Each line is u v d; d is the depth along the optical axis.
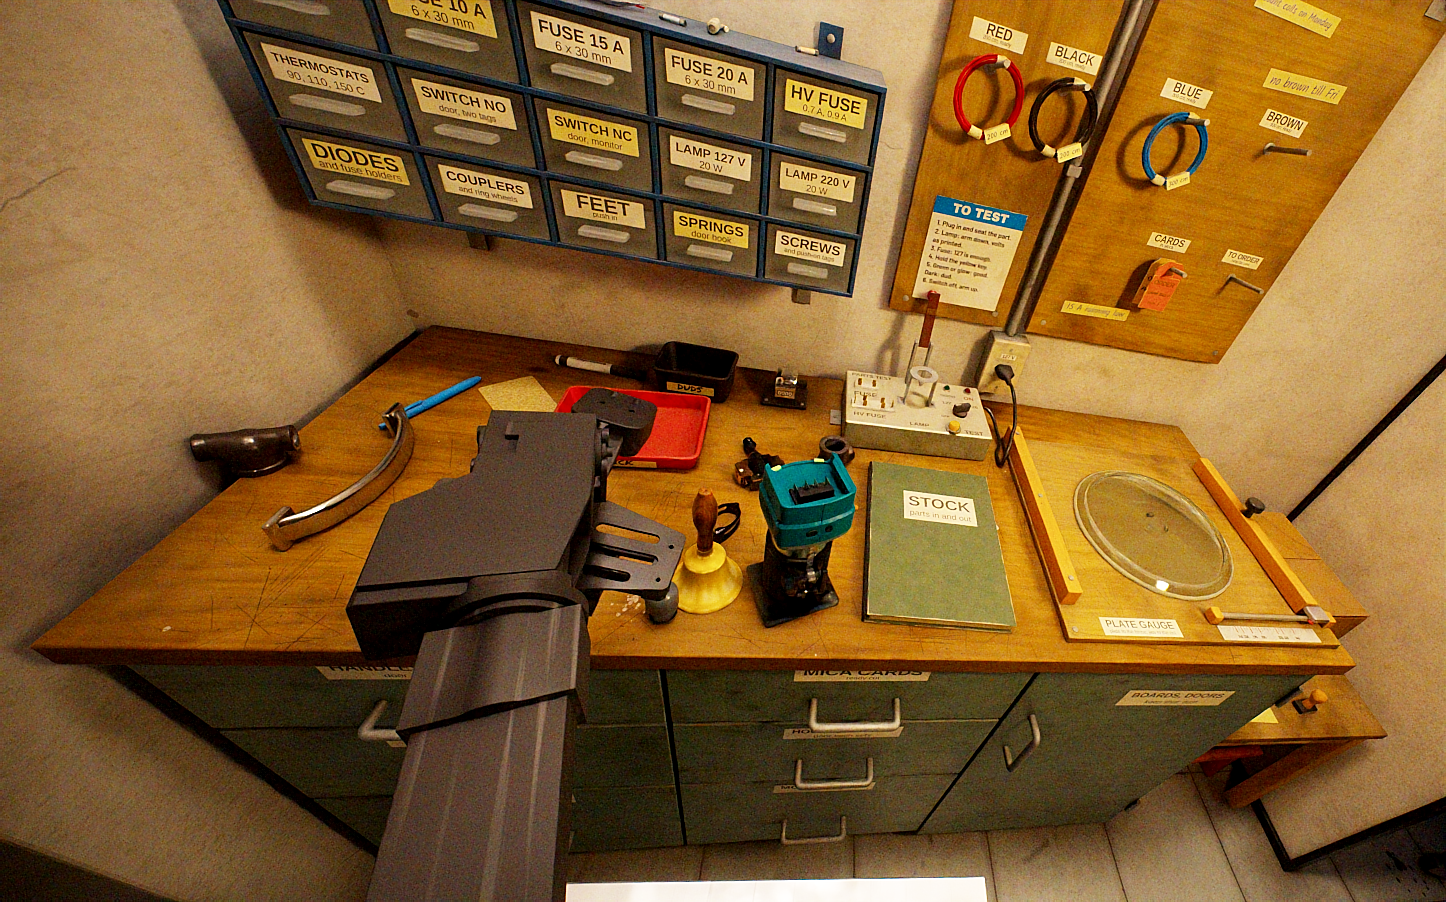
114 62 0.473
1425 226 0.949
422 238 0.785
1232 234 0.894
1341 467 1.341
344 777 0.689
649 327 0.914
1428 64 0.781
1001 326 0.960
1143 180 0.820
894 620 0.647
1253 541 0.891
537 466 0.238
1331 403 1.210
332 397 0.733
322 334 0.707
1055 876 1.239
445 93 0.549
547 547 0.209
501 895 0.139
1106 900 1.227
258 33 0.520
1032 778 0.995
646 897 0.454
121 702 0.536
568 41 0.533
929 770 0.907
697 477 0.749
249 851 0.692
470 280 0.831
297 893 0.775
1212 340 1.031
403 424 0.659
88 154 0.464
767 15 0.664
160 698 0.570
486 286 0.840
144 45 0.492
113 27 0.470
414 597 0.182
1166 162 0.807
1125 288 0.937
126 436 0.514
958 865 1.211
